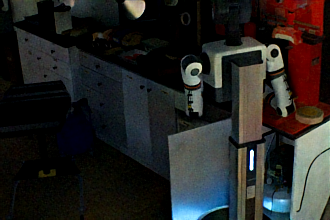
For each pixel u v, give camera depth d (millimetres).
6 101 4037
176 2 4248
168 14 4393
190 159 3415
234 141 2952
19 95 4129
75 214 4028
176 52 4443
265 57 2912
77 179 4454
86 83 4788
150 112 4173
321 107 3416
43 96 4062
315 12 3173
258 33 3730
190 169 3442
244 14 2844
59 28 4952
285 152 3522
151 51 4203
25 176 4325
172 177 3401
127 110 4411
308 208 3464
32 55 5371
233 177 3039
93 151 4742
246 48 2860
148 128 4259
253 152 2958
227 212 3514
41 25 5187
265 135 3649
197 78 2925
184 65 2892
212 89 2926
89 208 4089
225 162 3551
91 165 4639
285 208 3560
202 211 3609
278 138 3736
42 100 4055
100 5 5155
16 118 3806
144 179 4410
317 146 3314
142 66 4127
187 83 2950
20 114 3860
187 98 3052
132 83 4242
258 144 2950
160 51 4183
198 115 3147
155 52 4174
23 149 4936
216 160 3511
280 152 3577
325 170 3462
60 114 3828
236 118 2904
